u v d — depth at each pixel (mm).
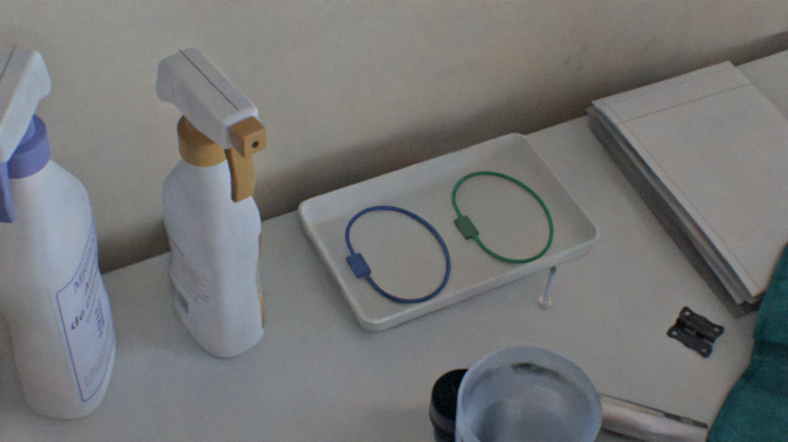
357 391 832
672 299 903
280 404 820
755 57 1160
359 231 924
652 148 967
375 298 883
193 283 797
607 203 965
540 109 1054
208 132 686
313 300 881
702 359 868
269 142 922
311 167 965
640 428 803
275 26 842
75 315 727
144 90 825
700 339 878
